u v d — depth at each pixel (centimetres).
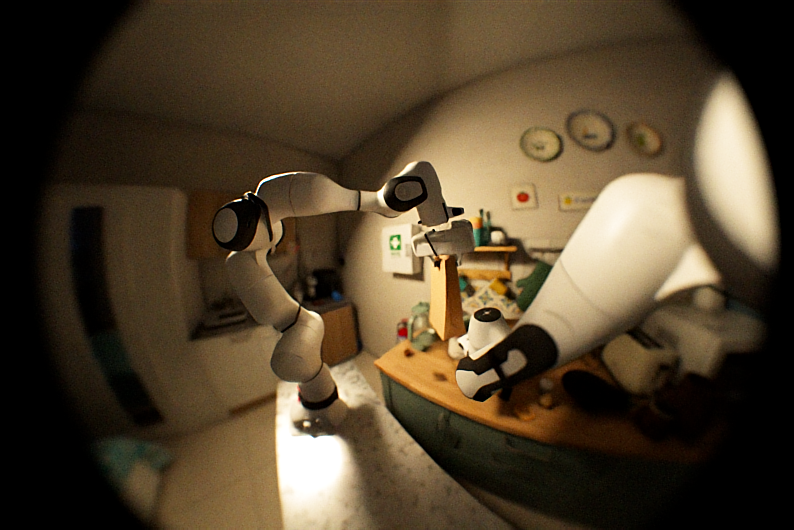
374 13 25.5
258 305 23.4
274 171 122.5
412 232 103.1
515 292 71.5
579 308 7.9
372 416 34.0
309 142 134.0
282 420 24.9
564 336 8.7
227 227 16.5
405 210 34.7
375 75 67.9
